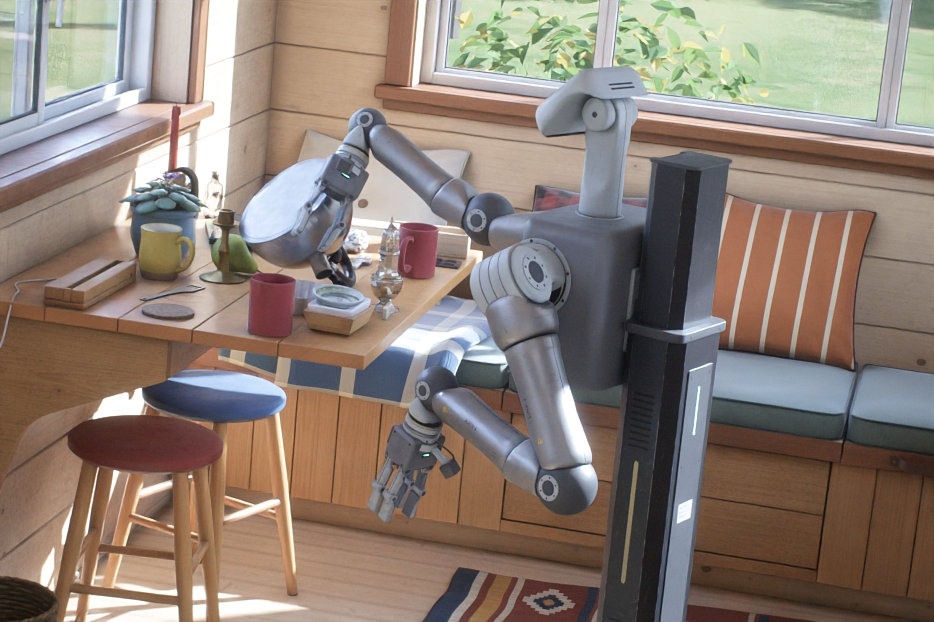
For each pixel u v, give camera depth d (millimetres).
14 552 4746
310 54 5973
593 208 3973
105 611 4969
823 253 5658
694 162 3863
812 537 5309
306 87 5994
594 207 3973
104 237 4920
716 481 5330
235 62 5698
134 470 4512
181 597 4582
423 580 5319
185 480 4562
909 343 5794
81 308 4335
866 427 5214
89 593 4602
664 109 5890
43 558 4909
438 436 4017
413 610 5136
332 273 4577
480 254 5108
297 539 5502
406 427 4005
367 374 5401
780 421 5254
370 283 4746
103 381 4372
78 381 4383
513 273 3795
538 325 3795
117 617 4943
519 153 5908
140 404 5369
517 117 5874
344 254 4736
